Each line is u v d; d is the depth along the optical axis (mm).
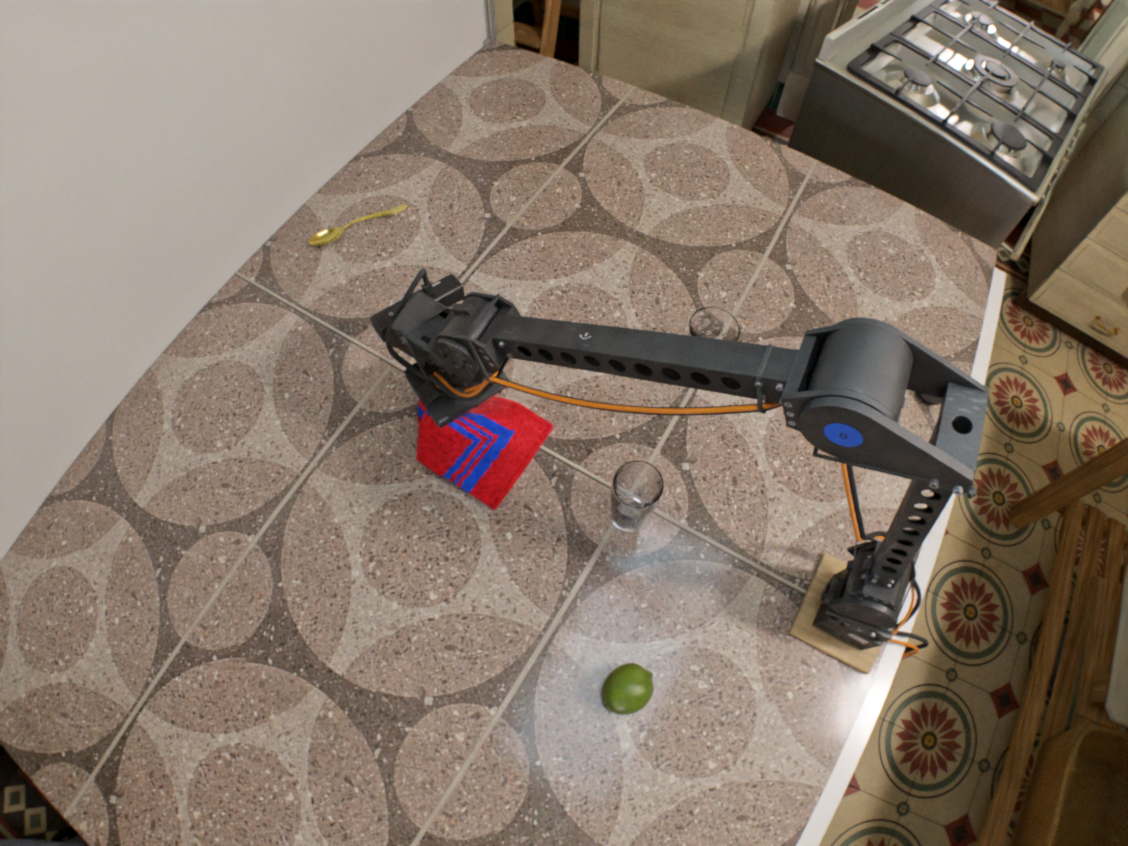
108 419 988
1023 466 1824
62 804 705
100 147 747
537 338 598
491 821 736
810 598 857
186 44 782
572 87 1368
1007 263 2211
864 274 1131
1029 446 1856
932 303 1105
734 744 779
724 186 1226
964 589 1652
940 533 910
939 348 1059
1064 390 1954
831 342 446
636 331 550
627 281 1114
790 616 856
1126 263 1635
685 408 528
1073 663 1340
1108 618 1370
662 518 922
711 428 987
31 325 772
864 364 415
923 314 1092
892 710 1510
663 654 835
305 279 1118
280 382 1021
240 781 743
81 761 735
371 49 1135
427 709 800
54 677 787
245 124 970
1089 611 1397
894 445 408
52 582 854
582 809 744
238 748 764
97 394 947
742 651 835
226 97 904
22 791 1353
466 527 914
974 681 1532
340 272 1124
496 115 1321
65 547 882
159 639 826
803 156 1275
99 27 650
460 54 1390
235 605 855
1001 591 1645
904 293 1113
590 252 1143
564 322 596
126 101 746
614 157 1259
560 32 2772
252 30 873
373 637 841
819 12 2071
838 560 881
